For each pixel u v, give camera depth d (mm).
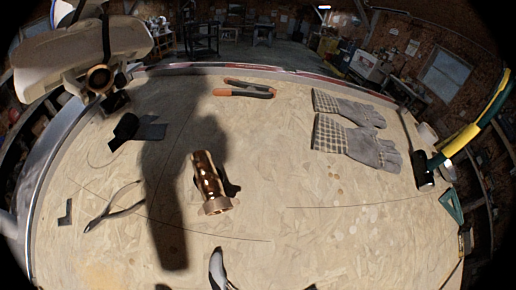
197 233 161
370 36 2413
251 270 135
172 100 332
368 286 103
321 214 191
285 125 305
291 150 263
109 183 178
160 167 215
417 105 1699
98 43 73
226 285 111
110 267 90
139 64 543
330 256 148
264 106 340
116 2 1124
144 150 231
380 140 280
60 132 217
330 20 4057
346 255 147
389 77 1780
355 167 251
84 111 296
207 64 443
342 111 339
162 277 109
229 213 184
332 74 3237
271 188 214
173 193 191
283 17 5554
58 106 919
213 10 5181
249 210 190
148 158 222
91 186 164
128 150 226
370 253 144
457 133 851
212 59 3051
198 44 4194
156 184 196
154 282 100
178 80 405
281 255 151
